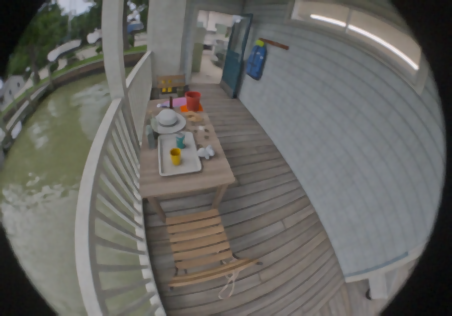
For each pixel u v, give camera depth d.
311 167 1.683
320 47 1.132
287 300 0.787
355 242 0.893
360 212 0.926
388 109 0.579
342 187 1.214
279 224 1.438
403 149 0.461
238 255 1.164
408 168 0.396
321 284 0.857
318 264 1.061
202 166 0.960
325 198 1.456
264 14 1.769
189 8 2.033
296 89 1.736
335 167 1.311
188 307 0.722
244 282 0.965
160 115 1.114
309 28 1.130
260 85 2.512
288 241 1.371
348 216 1.085
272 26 1.736
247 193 1.679
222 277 0.990
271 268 1.074
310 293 0.801
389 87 0.501
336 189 1.292
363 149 0.935
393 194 0.548
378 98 0.665
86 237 0.295
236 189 1.696
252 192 1.698
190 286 0.884
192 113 1.301
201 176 0.906
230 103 3.137
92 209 0.393
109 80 0.777
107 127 0.678
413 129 0.320
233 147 2.177
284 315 0.648
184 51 2.851
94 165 0.501
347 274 0.811
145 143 1.011
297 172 1.950
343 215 1.155
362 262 0.681
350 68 0.871
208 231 0.904
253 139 2.391
